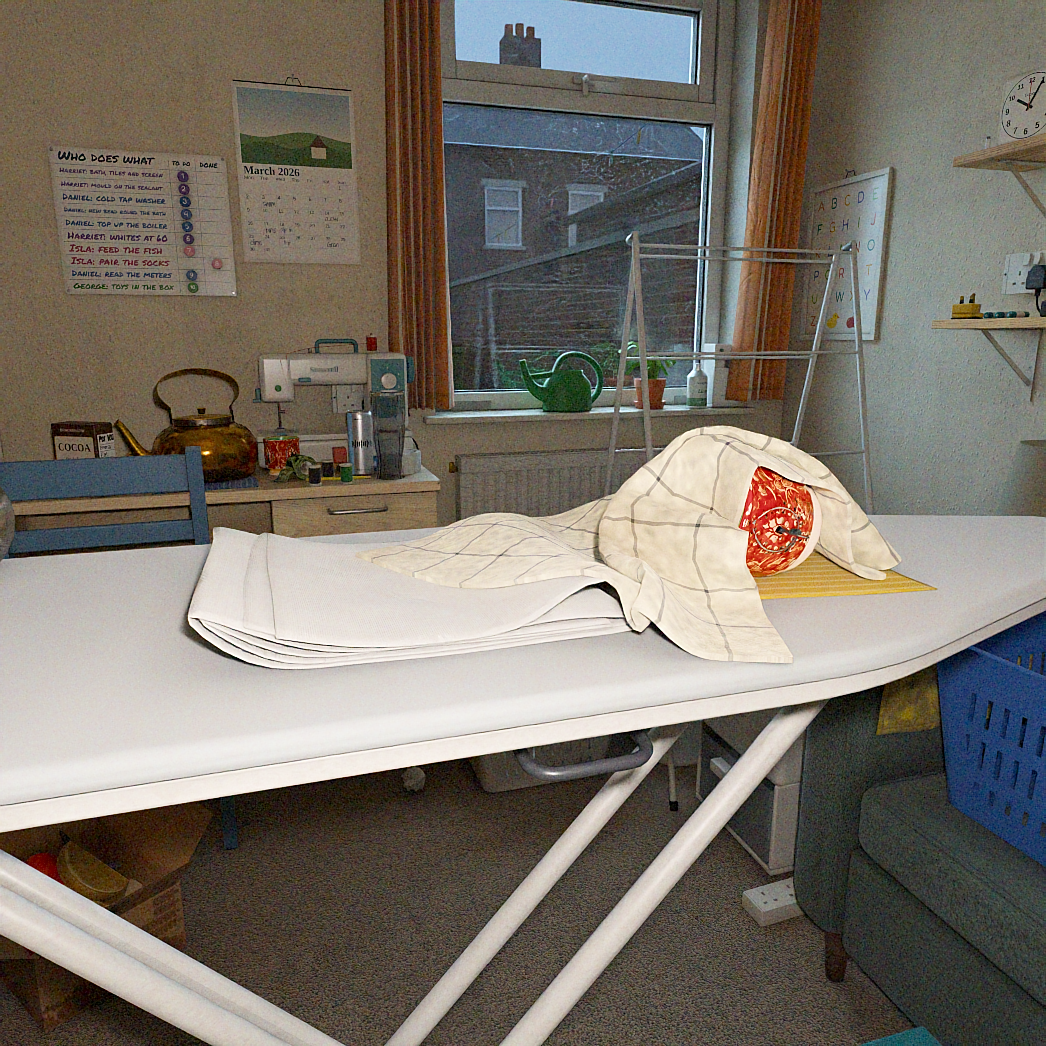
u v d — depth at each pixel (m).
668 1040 1.234
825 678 0.425
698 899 1.543
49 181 1.914
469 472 2.282
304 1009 1.292
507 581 0.476
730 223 2.568
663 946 1.425
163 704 0.367
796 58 2.273
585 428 2.469
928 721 1.205
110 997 1.316
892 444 2.205
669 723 0.407
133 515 2.085
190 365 2.093
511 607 0.455
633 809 1.838
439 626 0.434
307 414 2.209
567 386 2.394
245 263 2.081
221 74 1.974
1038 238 1.751
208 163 2.000
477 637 0.423
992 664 0.983
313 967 1.378
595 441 2.488
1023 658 1.140
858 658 0.429
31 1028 1.258
